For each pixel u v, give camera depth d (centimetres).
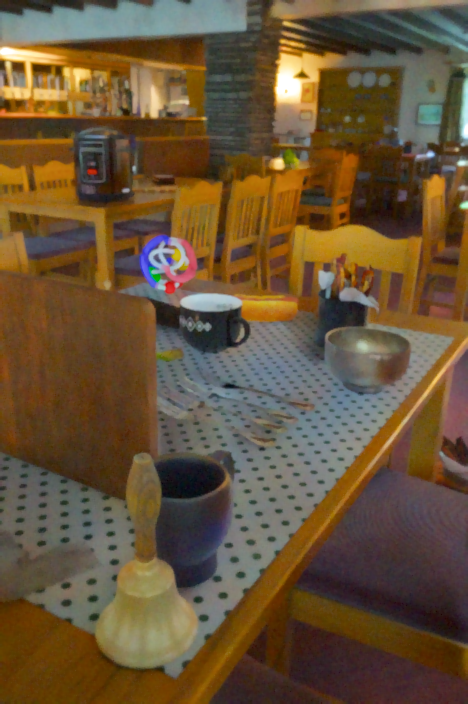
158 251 148.5
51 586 56.5
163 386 98.6
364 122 1173.5
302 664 141.6
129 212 304.6
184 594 55.9
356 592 99.7
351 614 100.6
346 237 179.8
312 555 63.8
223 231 578.5
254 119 621.9
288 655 110.6
